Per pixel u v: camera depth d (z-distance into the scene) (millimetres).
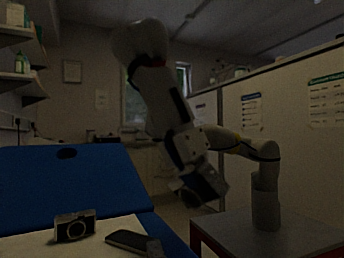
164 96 326
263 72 1508
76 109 2643
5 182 796
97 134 2739
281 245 617
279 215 735
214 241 661
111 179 912
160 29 336
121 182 897
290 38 3212
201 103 2288
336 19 2677
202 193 341
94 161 1053
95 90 2746
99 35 2795
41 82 2491
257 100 1560
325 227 730
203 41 3293
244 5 2380
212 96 2096
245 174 1676
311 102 1195
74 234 547
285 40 3291
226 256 606
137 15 2550
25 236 570
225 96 1908
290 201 1317
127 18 2612
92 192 805
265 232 699
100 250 497
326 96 1122
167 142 327
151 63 364
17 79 1296
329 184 1110
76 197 766
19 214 650
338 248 630
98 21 2672
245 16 2605
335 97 1083
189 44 3390
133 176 959
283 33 3065
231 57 3757
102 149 1206
